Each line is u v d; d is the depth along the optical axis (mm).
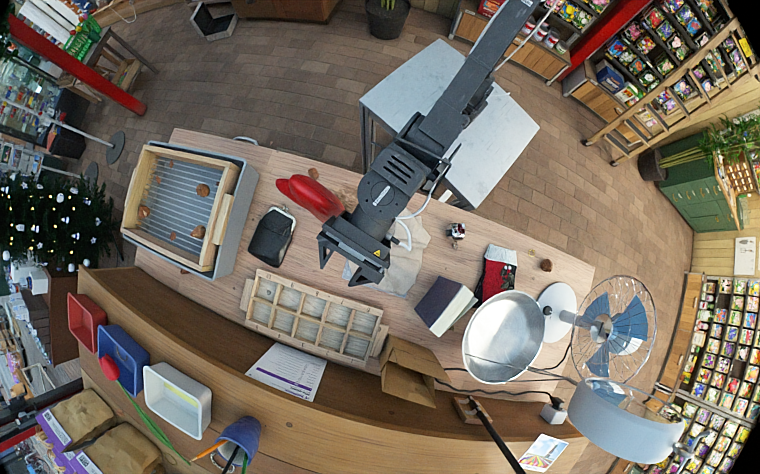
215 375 405
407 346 606
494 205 1575
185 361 405
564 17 997
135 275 595
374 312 626
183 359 405
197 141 674
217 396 403
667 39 518
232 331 597
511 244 665
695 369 1019
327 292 632
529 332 567
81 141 1534
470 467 398
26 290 720
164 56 1625
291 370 527
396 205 277
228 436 312
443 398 599
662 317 1543
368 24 1625
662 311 1548
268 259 647
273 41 1619
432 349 655
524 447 399
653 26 525
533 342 549
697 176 962
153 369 354
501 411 564
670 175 1338
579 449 396
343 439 401
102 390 398
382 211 281
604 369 361
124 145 1591
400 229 655
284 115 1594
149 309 478
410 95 669
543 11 1049
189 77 1611
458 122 288
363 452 400
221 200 538
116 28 1666
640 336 306
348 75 1605
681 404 1006
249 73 1608
